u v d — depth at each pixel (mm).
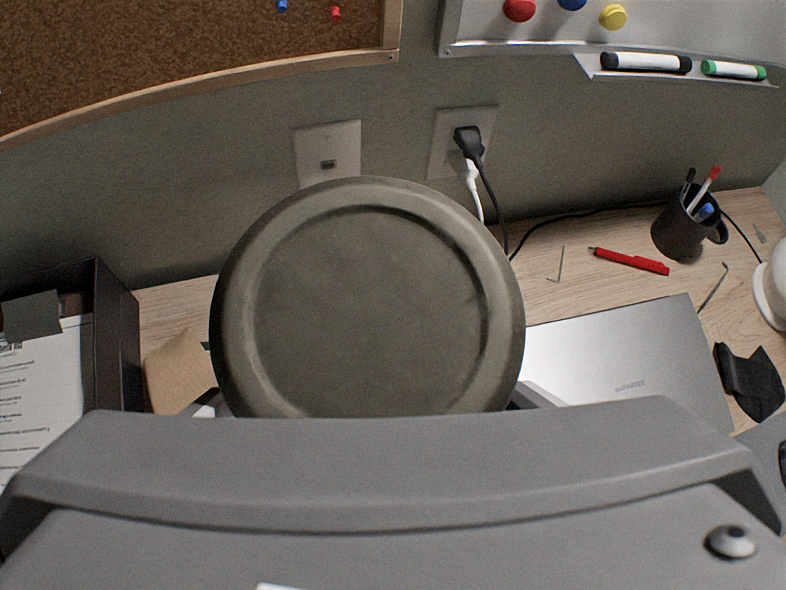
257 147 484
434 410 104
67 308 527
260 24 343
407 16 382
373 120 490
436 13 384
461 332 109
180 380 537
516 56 446
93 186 458
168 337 595
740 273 685
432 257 113
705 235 620
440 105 490
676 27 413
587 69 417
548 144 586
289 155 507
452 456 55
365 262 113
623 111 550
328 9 344
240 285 109
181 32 327
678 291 662
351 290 111
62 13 269
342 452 57
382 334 108
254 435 60
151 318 605
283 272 111
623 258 668
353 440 60
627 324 612
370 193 116
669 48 438
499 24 392
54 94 330
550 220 698
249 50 363
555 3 376
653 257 686
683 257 679
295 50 376
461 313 110
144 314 607
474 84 472
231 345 105
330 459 55
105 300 501
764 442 550
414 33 400
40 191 435
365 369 106
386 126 502
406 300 110
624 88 511
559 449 55
